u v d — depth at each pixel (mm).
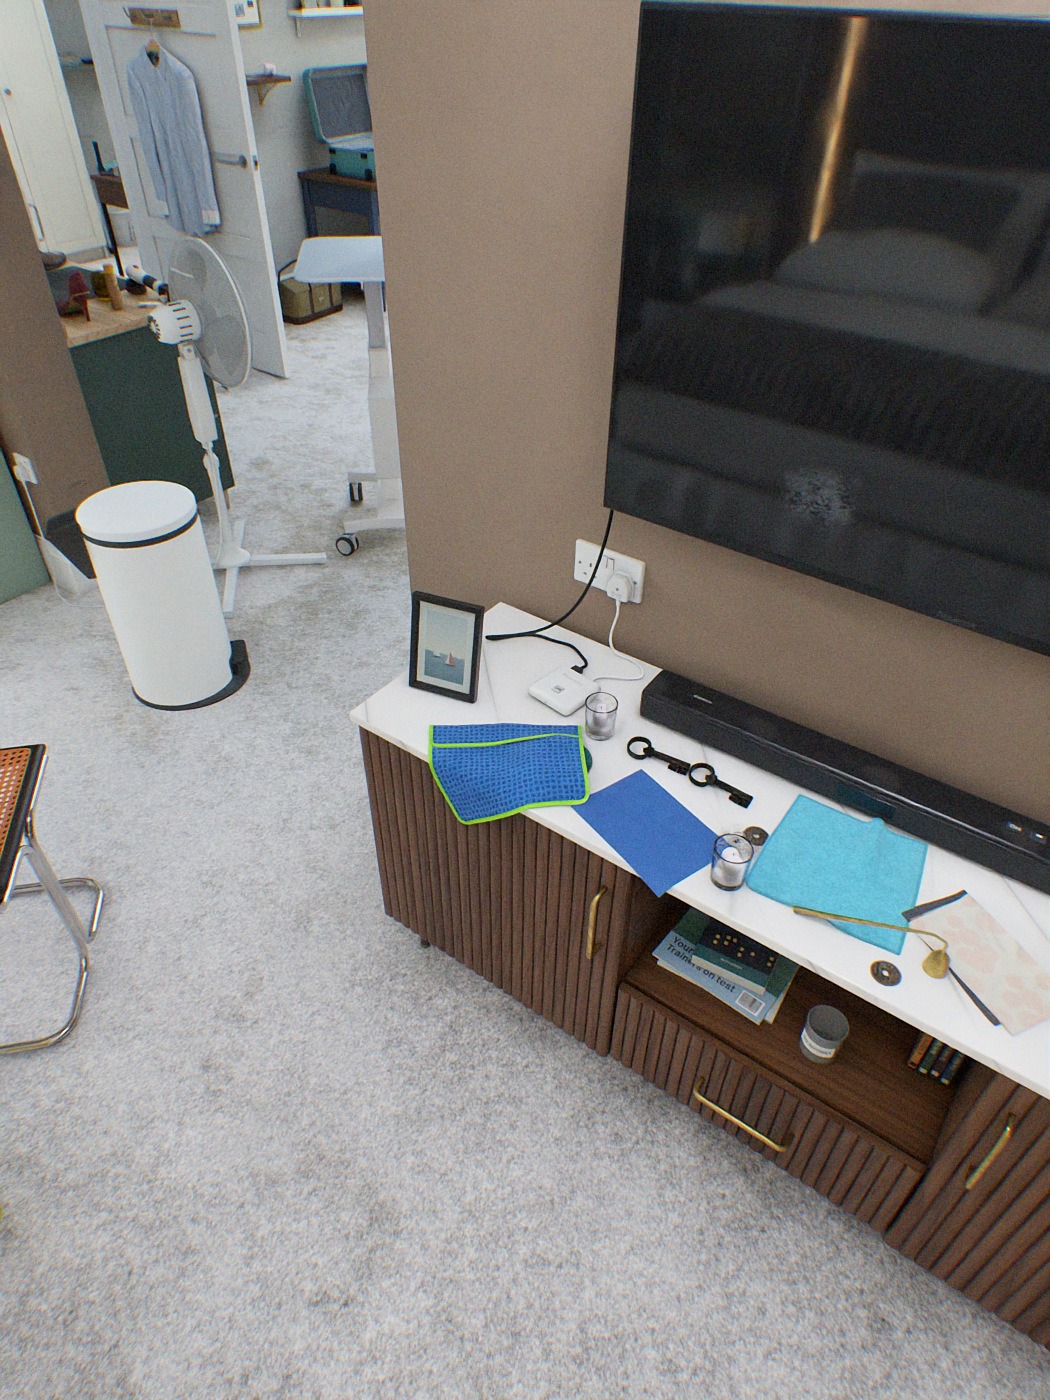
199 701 2684
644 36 1054
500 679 1652
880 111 956
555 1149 1704
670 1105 1773
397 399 1763
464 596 1949
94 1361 1438
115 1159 1679
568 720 1565
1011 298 973
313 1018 1907
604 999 1573
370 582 3237
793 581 1449
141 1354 1446
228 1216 1606
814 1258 1567
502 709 1586
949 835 1319
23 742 2558
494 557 1831
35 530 3119
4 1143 1699
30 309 2659
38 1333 1466
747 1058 1435
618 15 1169
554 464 1615
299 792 2421
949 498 1120
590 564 1680
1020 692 1320
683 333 1215
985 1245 1296
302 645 2936
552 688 1592
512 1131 1729
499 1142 1713
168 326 2673
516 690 1627
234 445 4122
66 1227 1588
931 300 1019
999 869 1300
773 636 1527
